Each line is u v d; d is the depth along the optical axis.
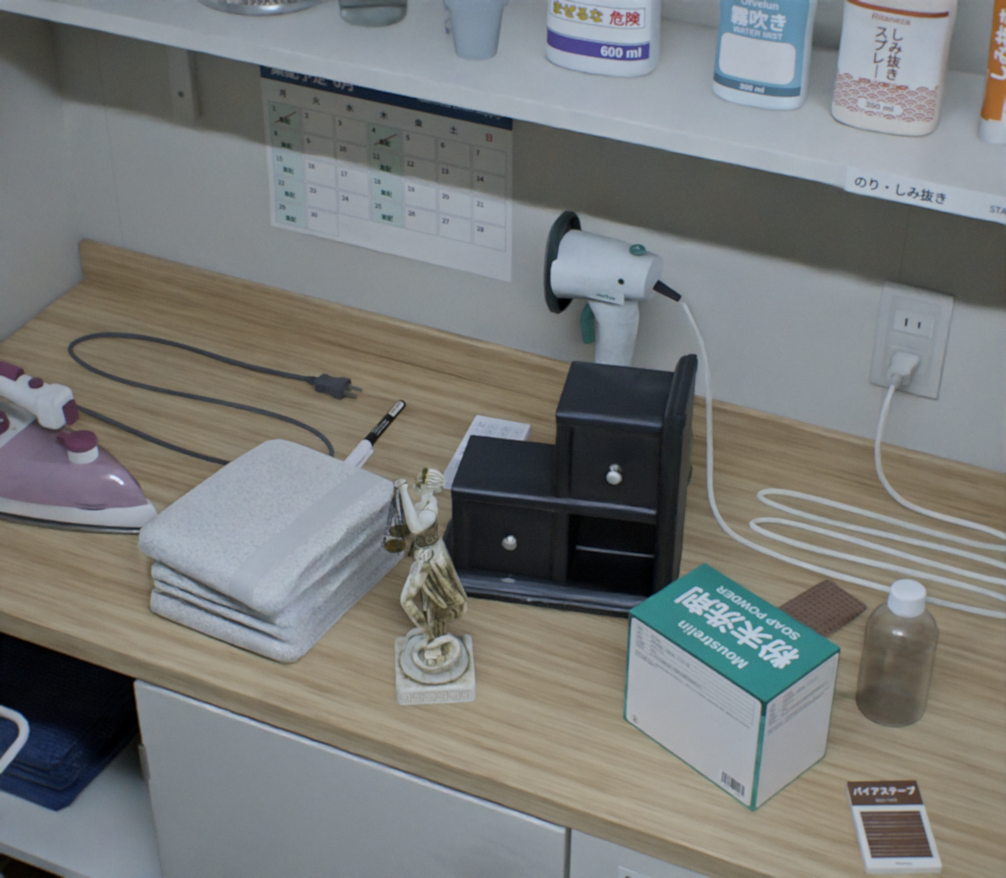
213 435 1.986
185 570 1.669
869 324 1.844
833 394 1.905
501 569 1.766
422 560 1.584
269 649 1.678
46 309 2.193
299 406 2.031
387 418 1.992
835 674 1.543
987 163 1.506
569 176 1.904
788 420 1.925
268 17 1.743
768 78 1.567
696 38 1.708
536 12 1.756
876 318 1.837
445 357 2.072
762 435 1.941
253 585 1.631
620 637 1.724
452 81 1.631
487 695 1.661
